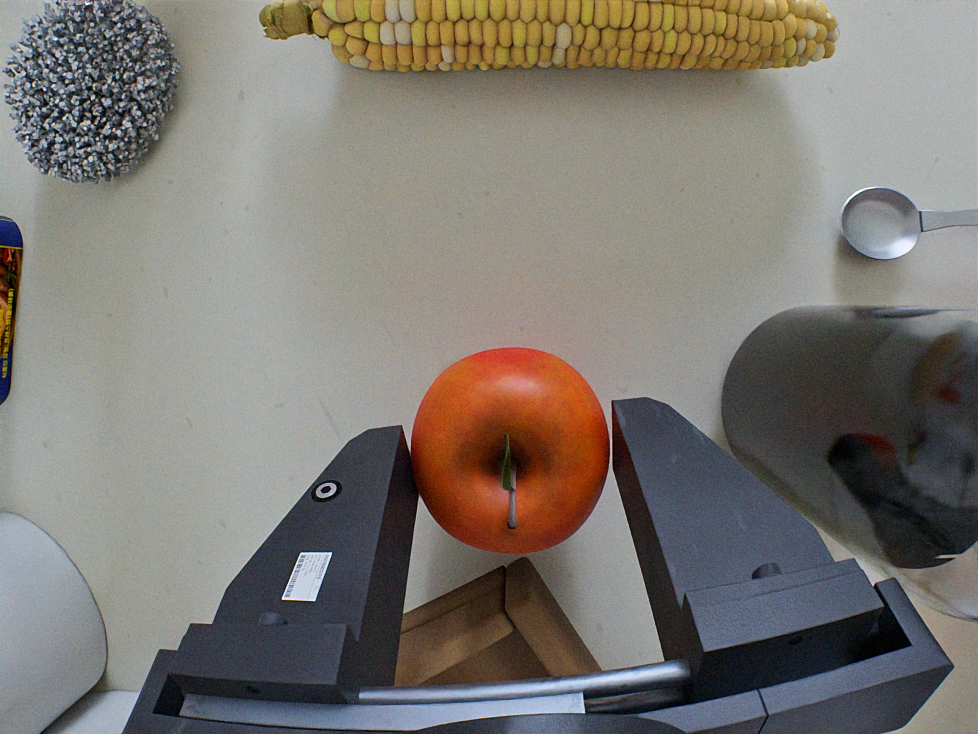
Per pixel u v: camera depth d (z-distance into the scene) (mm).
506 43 151
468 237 190
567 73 182
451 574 203
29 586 183
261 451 201
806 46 150
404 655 171
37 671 171
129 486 205
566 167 186
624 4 140
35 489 209
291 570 113
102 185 192
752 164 183
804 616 79
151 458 203
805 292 187
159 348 198
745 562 99
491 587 188
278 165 189
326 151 188
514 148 185
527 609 168
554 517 142
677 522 111
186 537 207
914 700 75
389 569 124
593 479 146
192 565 208
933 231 181
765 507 110
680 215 186
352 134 187
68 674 187
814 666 84
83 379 201
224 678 82
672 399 193
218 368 198
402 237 190
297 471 201
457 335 193
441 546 202
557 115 184
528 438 141
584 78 182
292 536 122
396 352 195
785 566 96
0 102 189
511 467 148
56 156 166
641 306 190
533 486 144
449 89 184
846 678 72
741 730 73
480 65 167
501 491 146
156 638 214
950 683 203
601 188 186
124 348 199
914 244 175
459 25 147
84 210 193
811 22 144
